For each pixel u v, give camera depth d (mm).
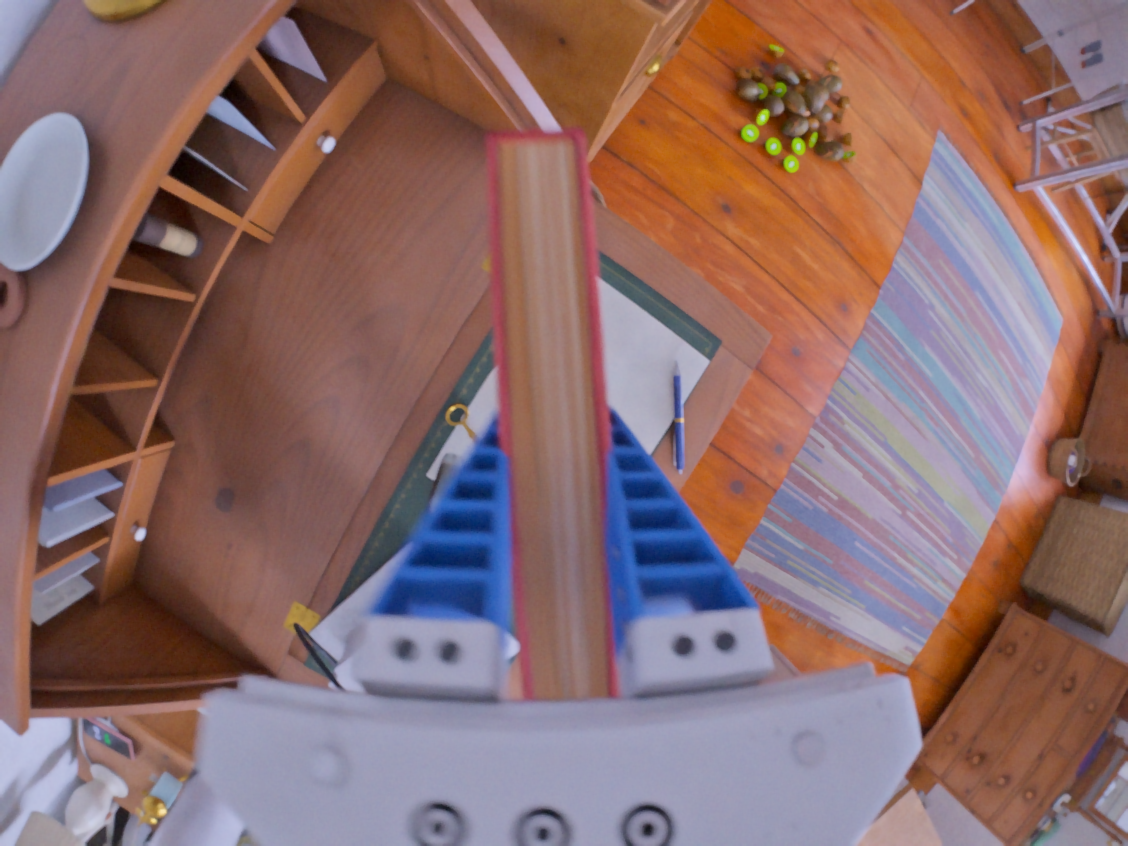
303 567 509
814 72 1250
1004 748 1361
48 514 304
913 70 1302
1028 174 1477
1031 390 1634
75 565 354
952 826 1558
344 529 511
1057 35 1139
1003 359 1564
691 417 554
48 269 180
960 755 1548
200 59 178
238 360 462
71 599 351
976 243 1455
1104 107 937
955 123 1367
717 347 545
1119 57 914
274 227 436
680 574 87
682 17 725
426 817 50
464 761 57
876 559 1573
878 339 1427
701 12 929
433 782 54
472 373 507
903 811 803
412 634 75
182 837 147
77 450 311
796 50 1228
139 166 183
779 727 60
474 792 54
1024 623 1630
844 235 1355
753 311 1343
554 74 700
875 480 1511
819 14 1214
